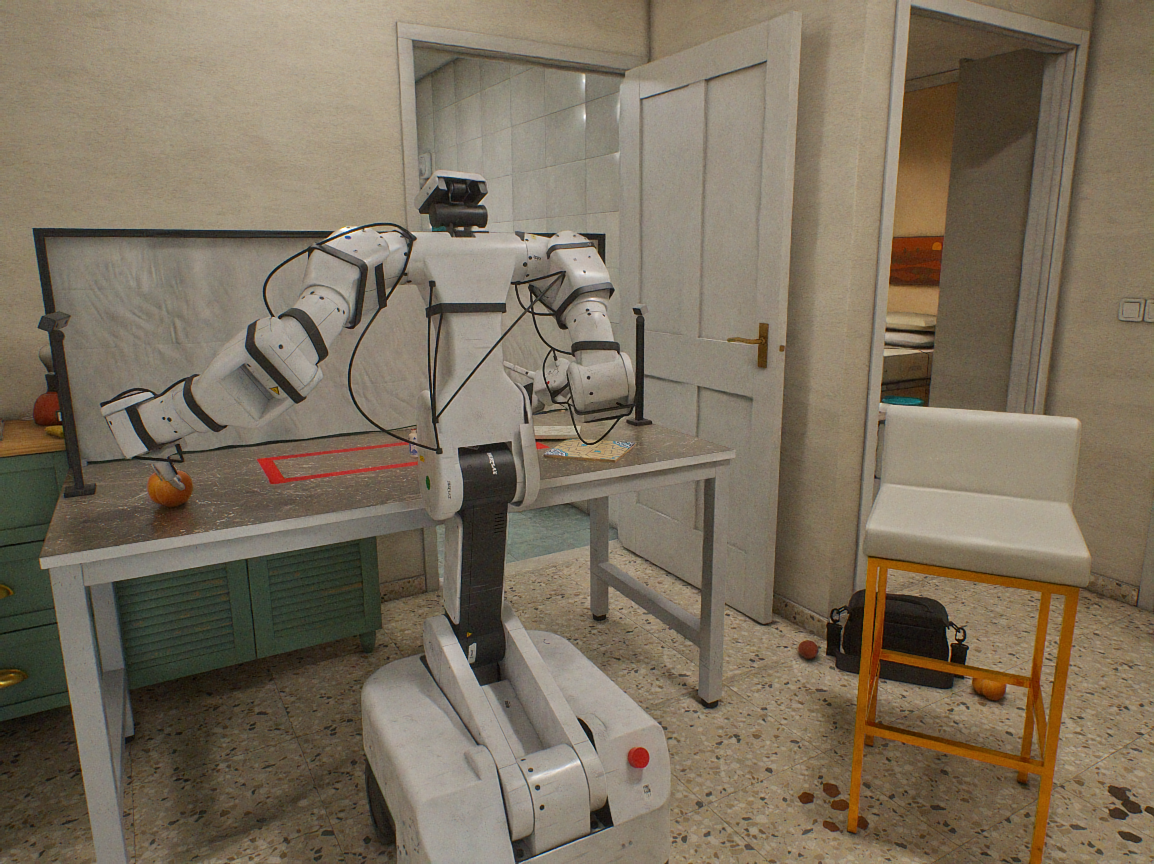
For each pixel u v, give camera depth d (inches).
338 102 103.67
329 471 77.24
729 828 71.89
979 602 118.20
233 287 84.27
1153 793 76.20
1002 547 60.44
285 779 79.04
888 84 94.28
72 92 89.18
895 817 73.18
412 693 67.03
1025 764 63.38
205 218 98.27
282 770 80.43
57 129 89.10
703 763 81.13
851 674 98.15
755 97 101.30
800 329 104.93
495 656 70.17
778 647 105.02
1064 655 60.53
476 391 62.20
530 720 66.90
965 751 65.25
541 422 99.47
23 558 81.15
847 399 100.83
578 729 61.00
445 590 69.35
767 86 98.56
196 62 94.74
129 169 93.28
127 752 83.52
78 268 77.25
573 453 82.43
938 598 119.66
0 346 90.09
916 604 96.06
